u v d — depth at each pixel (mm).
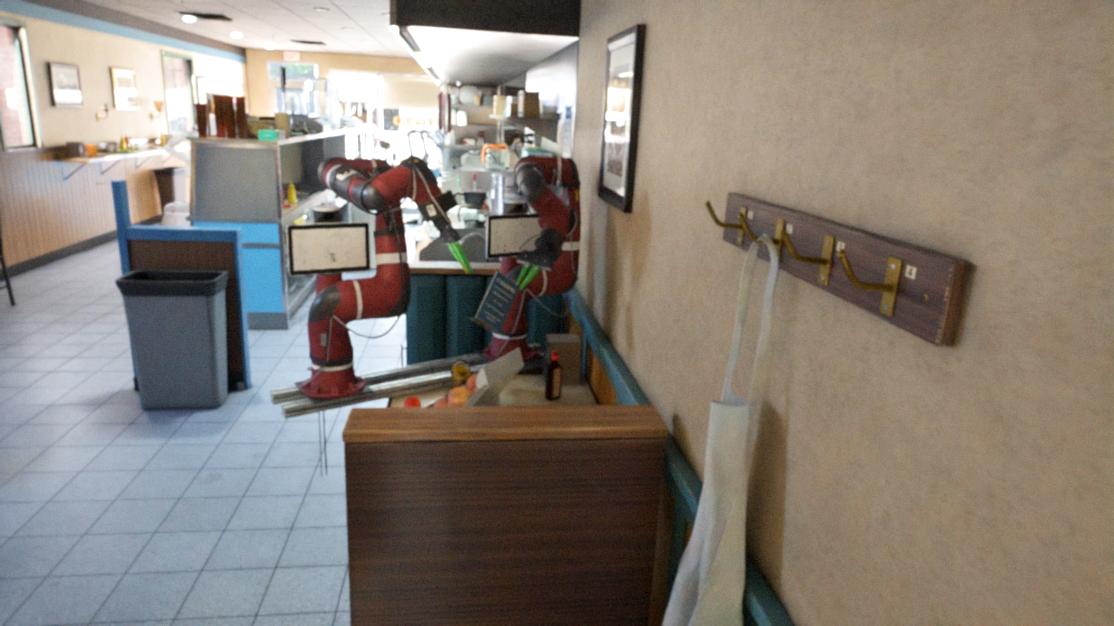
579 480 1551
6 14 6544
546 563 1597
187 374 3957
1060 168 595
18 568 2616
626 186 2047
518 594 1609
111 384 4314
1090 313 565
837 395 941
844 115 931
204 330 3894
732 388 1301
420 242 4405
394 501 1505
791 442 1069
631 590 1647
